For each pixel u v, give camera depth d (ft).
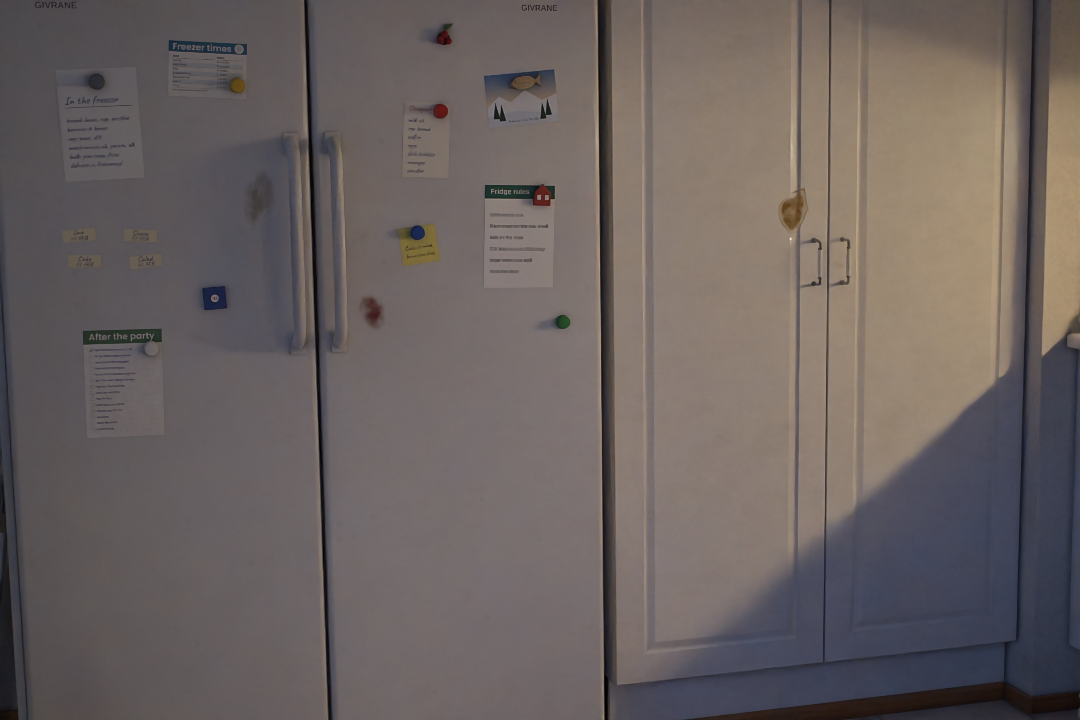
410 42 10.603
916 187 11.937
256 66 10.354
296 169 10.326
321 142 10.529
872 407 12.070
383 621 11.060
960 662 12.755
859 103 11.740
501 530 11.208
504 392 11.086
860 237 11.878
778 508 11.966
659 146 11.353
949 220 12.046
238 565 10.737
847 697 12.518
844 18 11.609
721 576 11.910
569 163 11.003
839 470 12.063
